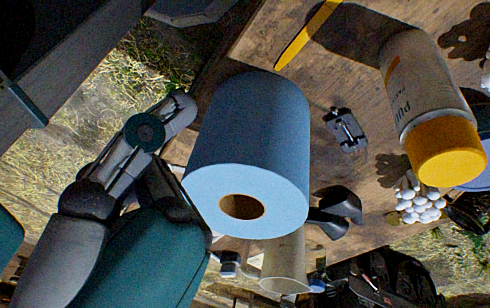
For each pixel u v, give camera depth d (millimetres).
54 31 545
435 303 2305
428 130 264
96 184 111
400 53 345
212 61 1103
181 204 120
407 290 2179
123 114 1740
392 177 574
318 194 650
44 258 98
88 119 1819
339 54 407
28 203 2824
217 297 4118
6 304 5533
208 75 1130
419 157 262
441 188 576
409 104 293
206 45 1335
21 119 487
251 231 431
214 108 423
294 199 356
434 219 510
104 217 110
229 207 415
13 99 475
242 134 354
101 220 109
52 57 540
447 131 253
